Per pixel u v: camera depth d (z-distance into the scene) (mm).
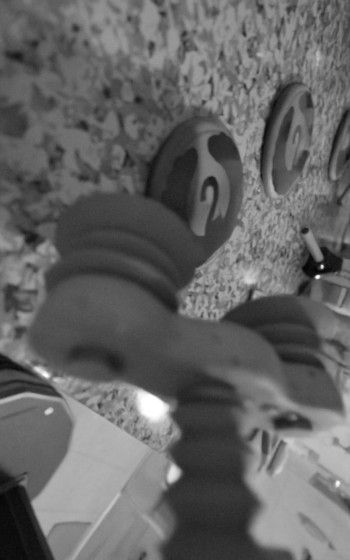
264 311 63
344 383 809
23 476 801
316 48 129
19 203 52
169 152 72
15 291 57
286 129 119
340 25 142
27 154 51
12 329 59
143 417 118
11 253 54
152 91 67
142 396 111
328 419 52
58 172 56
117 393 97
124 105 62
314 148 174
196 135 77
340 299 377
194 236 92
